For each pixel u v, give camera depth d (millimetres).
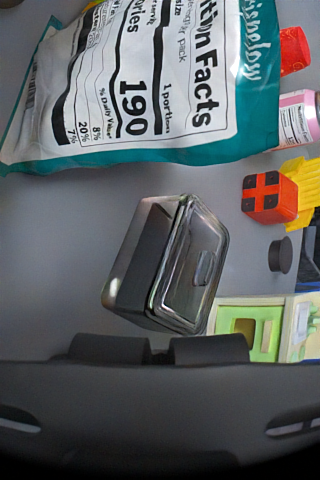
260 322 297
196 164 152
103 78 194
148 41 190
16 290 193
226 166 440
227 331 310
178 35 183
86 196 263
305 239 992
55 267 221
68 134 194
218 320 324
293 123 414
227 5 176
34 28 269
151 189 322
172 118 163
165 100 169
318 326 299
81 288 231
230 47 162
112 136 185
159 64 184
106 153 186
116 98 187
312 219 1375
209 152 145
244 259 421
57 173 249
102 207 272
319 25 895
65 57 232
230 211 422
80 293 228
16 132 233
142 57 191
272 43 155
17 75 247
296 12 893
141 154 175
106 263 256
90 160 192
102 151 187
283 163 603
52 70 236
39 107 227
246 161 488
